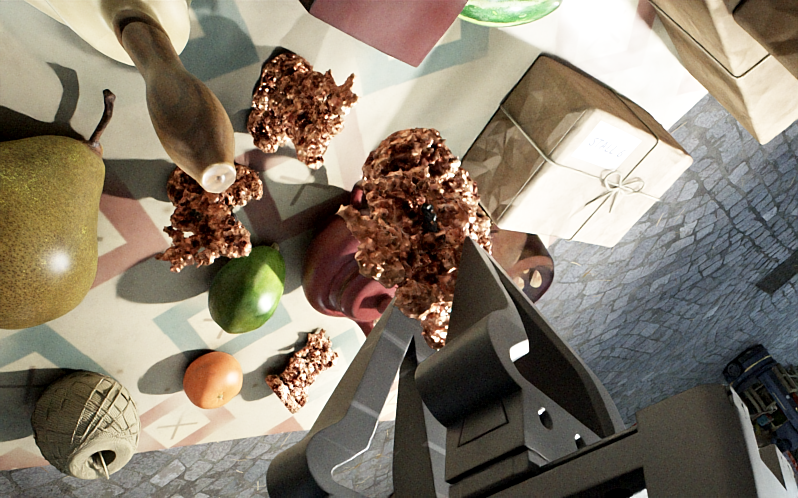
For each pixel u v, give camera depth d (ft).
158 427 1.605
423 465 0.559
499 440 0.357
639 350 12.829
